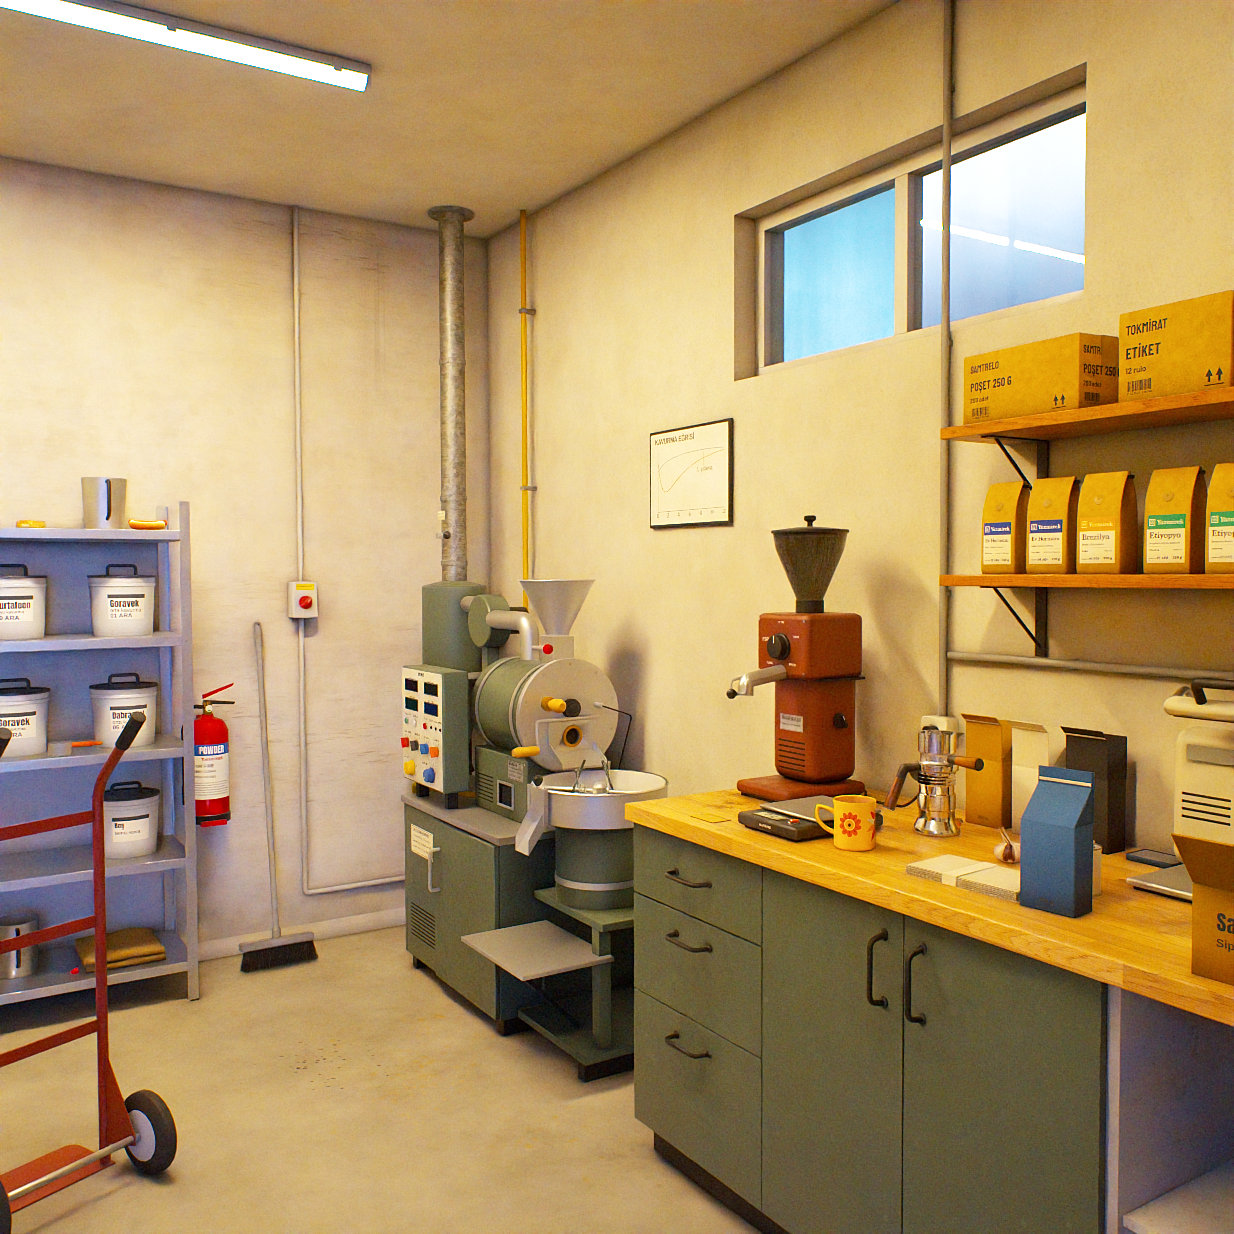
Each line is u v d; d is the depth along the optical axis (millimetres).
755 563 3342
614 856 3366
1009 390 2320
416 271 4647
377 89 3313
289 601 4377
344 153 3817
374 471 4576
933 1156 1990
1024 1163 1826
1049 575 2225
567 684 3692
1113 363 2220
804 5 2830
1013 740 2439
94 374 4011
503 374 4715
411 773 4077
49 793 3974
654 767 3823
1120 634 2340
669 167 3667
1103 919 1842
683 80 3260
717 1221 2545
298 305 4370
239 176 4035
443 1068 3335
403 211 4432
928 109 2742
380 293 4567
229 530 4277
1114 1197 1711
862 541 2966
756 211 3357
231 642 4293
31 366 3904
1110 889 2015
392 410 4609
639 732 3897
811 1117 2261
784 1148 2334
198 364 4199
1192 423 2199
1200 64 2169
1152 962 1640
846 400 3004
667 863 2673
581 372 4173
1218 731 2025
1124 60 2303
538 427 4466
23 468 3900
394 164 3921
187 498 4192
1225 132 2131
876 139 2890
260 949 4143
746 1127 2440
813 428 3115
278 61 3025
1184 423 2198
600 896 3363
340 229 4471
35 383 3912
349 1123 3004
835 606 3058
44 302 3919
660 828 2650
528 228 4497
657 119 3540
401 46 3043
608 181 3983
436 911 3905
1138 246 2286
